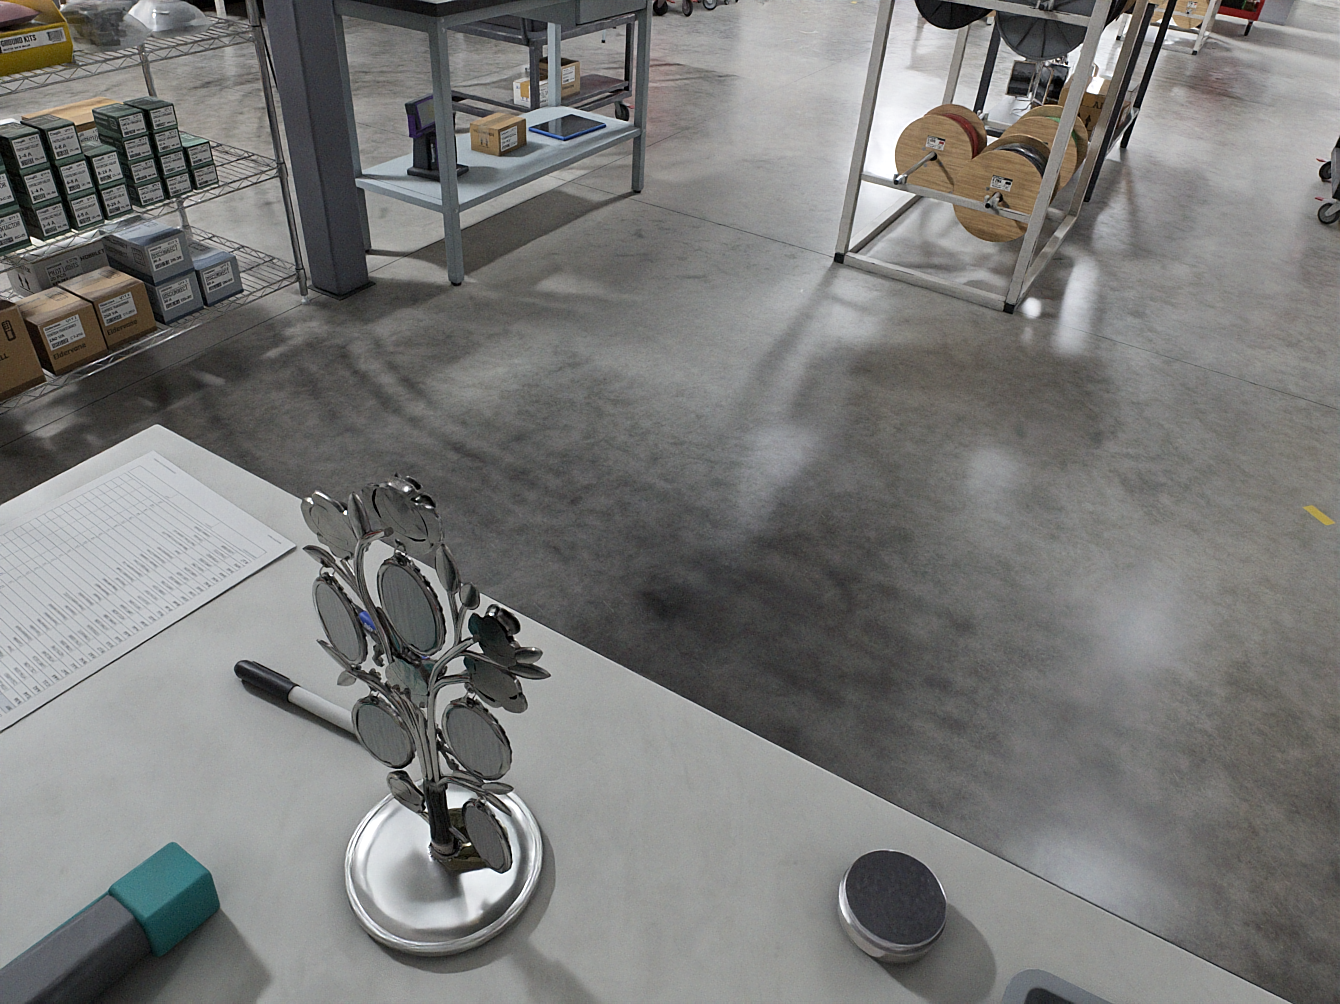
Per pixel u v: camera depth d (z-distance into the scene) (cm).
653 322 305.0
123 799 58.4
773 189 411.7
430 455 240.0
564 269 332.7
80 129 248.1
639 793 61.5
